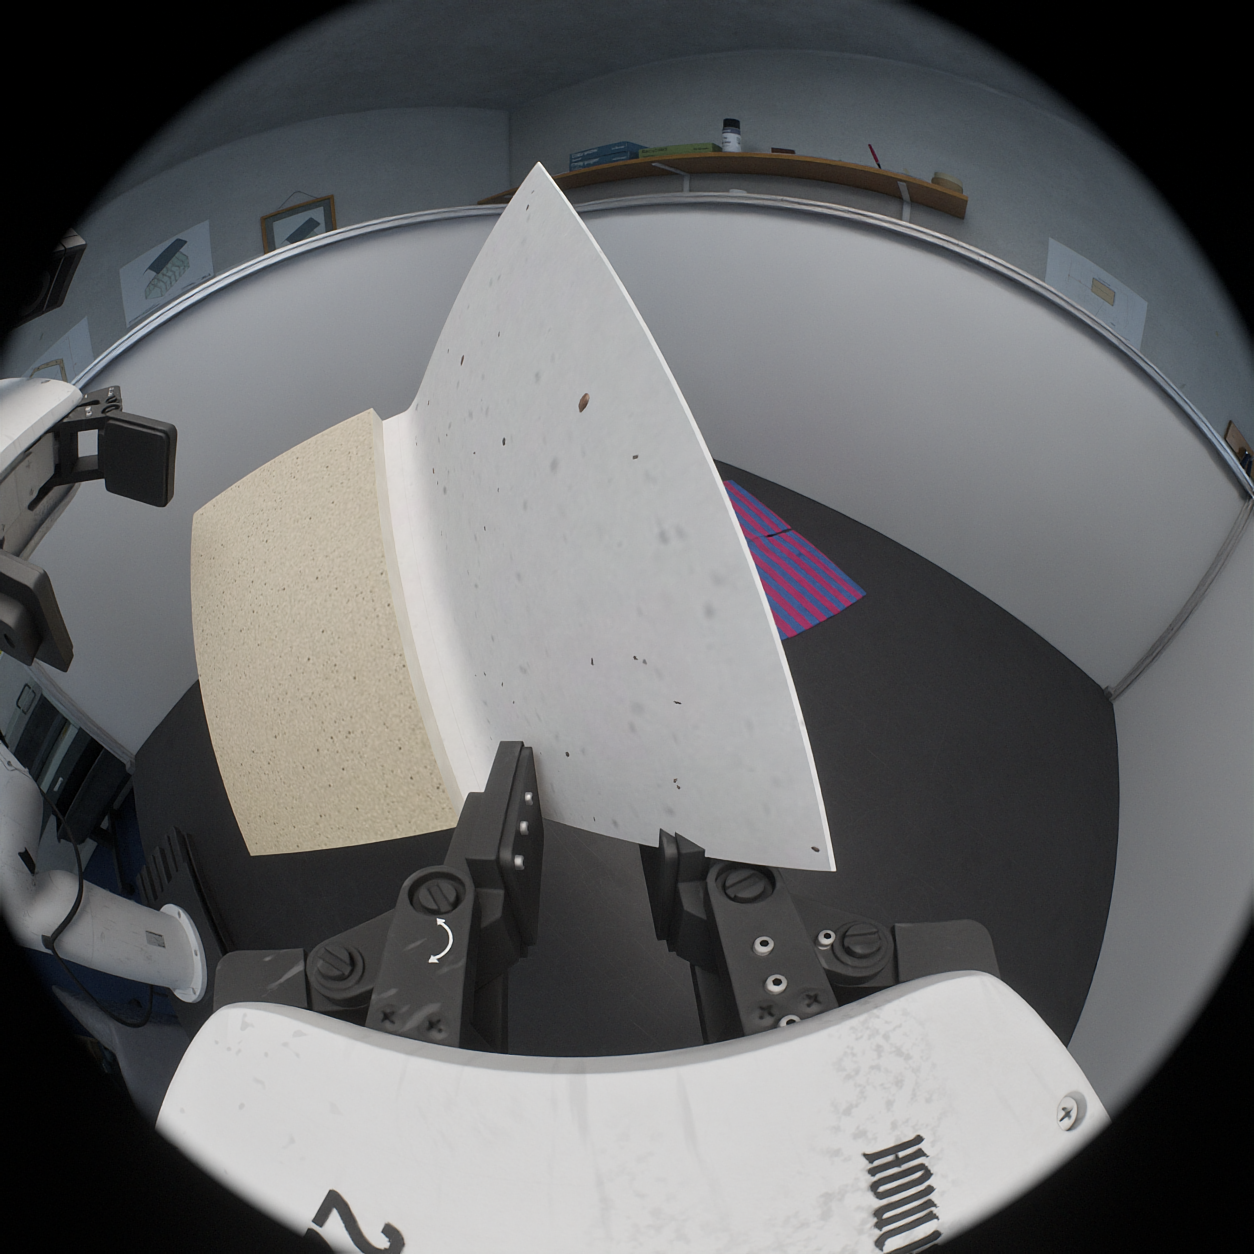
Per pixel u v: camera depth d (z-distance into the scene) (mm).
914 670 466
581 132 833
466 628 111
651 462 50
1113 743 339
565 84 565
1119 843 224
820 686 455
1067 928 189
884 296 386
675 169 822
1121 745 322
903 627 515
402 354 520
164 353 176
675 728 57
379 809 106
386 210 891
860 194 632
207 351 239
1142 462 202
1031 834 294
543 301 58
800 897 54
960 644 494
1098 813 275
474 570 99
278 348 337
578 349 55
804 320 498
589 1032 227
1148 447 180
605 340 50
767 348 575
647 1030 229
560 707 80
